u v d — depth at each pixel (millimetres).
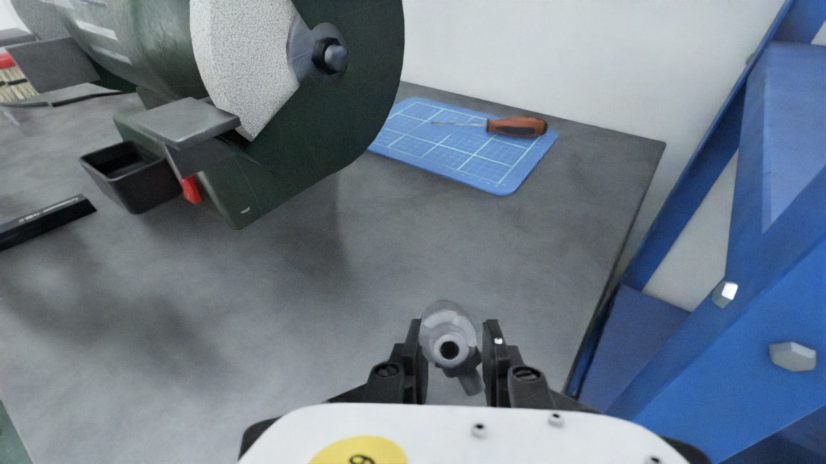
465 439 77
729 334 131
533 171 405
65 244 325
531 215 346
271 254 311
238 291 280
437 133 472
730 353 134
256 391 220
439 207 357
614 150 438
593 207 353
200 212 357
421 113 521
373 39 267
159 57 250
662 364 178
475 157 424
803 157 188
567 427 82
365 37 260
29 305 273
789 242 115
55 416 212
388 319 259
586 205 356
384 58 285
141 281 290
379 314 262
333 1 227
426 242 319
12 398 220
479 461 70
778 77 276
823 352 116
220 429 204
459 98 571
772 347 123
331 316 261
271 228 337
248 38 201
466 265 298
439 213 350
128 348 244
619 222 336
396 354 148
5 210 364
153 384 225
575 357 234
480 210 353
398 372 127
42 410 214
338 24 236
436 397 216
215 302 272
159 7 235
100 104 573
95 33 282
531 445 75
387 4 265
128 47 259
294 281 287
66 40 359
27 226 324
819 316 111
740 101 391
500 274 289
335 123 269
